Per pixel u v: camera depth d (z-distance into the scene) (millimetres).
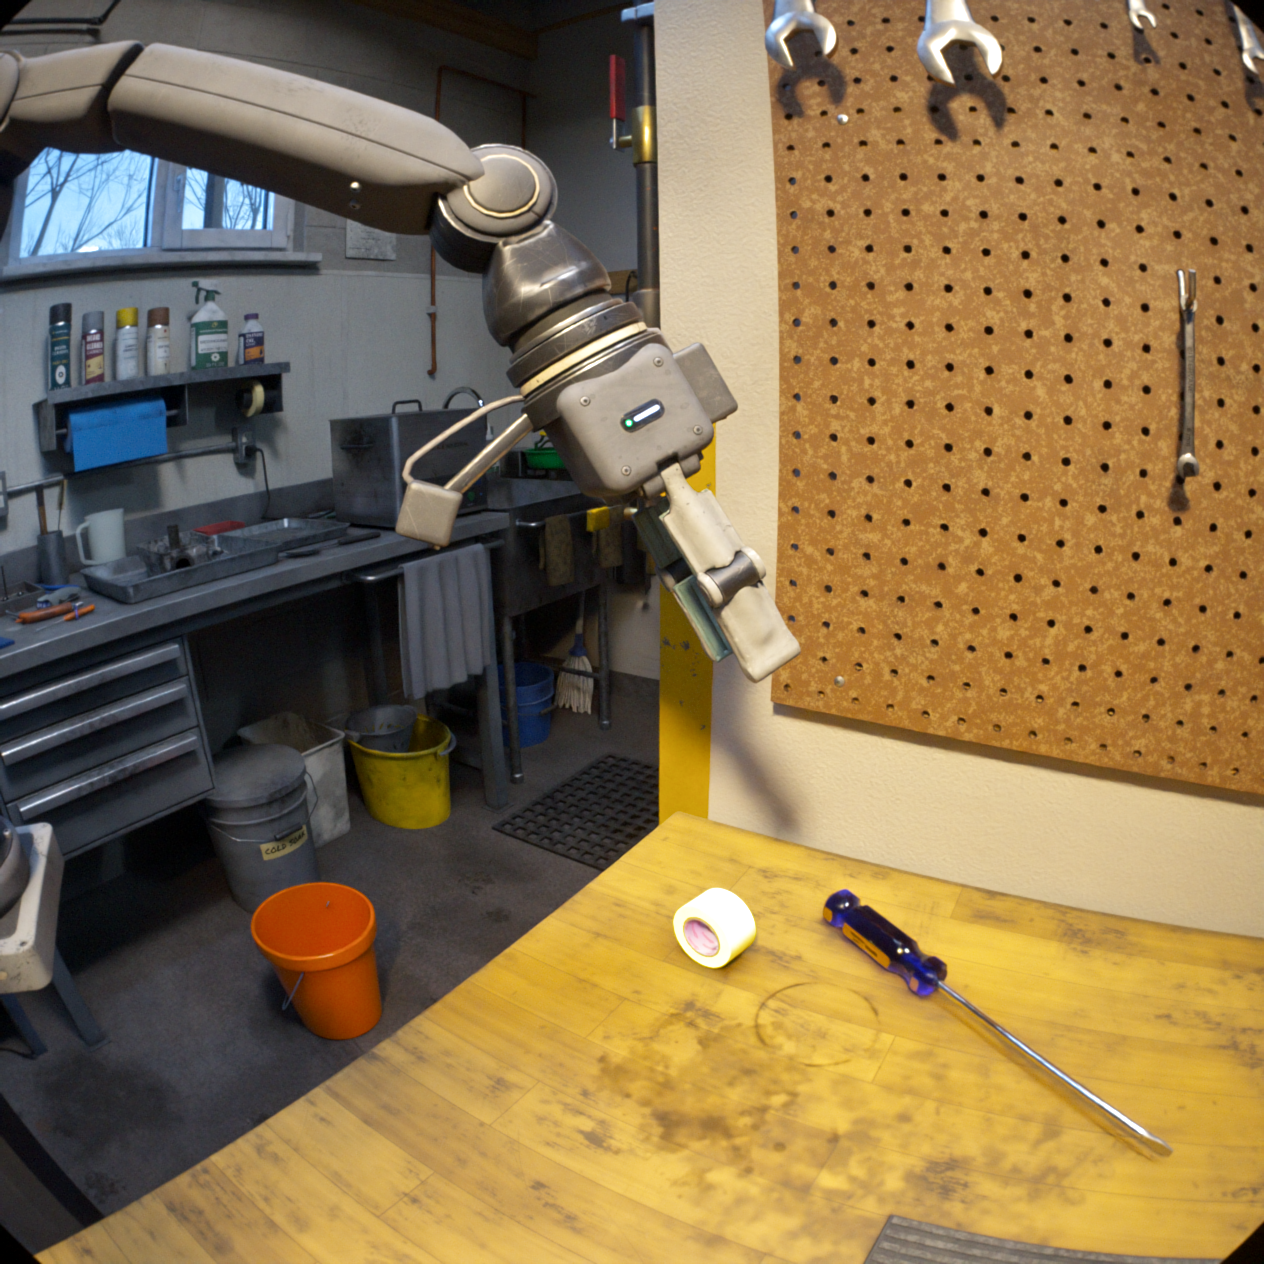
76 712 1214
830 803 587
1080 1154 273
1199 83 274
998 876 522
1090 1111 300
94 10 1143
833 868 561
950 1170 286
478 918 1851
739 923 450
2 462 1427
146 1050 1251
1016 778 499
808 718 580
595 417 304
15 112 201
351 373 2358
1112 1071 323
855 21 384
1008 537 445
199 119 239
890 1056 373
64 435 1502
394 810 2230
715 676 614
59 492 1594
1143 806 448
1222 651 379
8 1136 338
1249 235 297
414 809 2225
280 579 1555
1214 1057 304
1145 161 320
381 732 2410
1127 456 389
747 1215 278
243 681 2211
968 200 395
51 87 203
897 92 391
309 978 1308
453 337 2702
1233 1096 269
